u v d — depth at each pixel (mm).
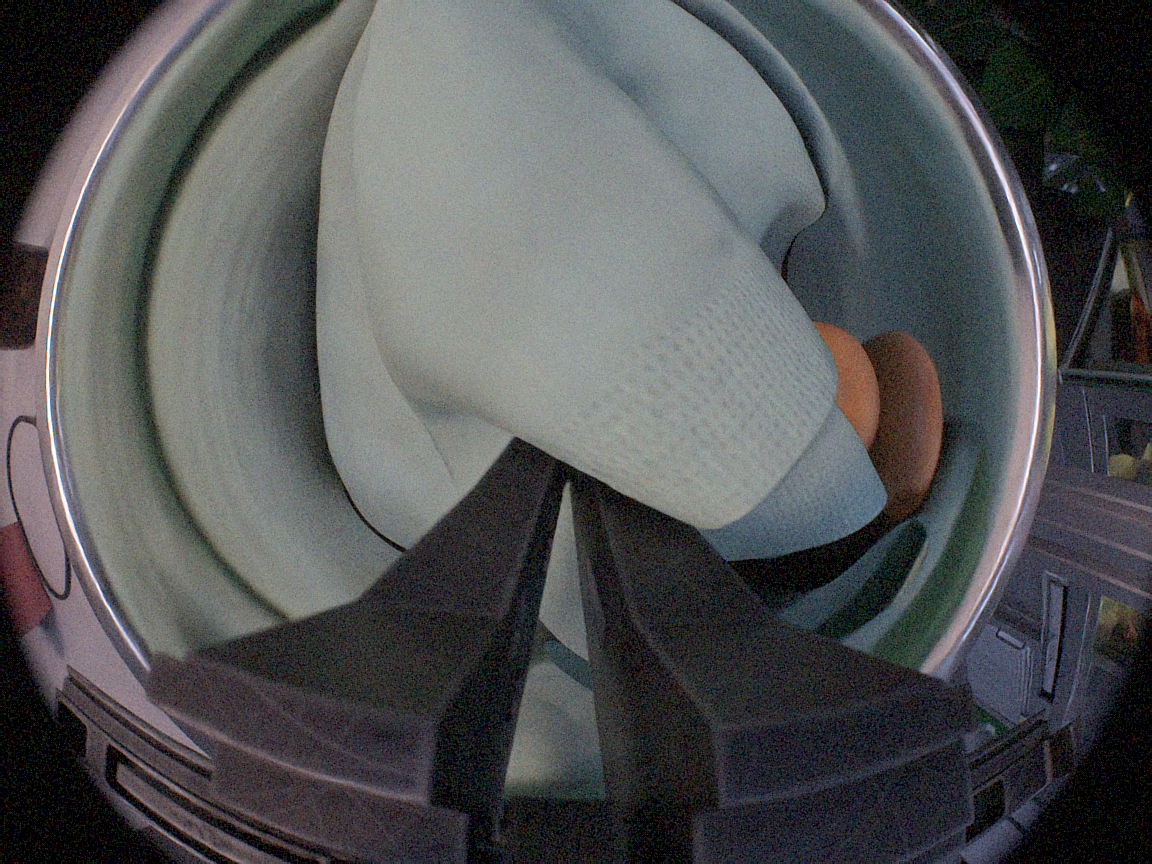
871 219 122
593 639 74
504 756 62
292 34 74
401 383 83
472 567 52
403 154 58
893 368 130
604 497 65
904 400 126
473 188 57
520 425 62
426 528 150
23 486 151
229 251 107
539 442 62
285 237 128
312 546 132
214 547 98
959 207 92
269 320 133
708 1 94
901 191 107
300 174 118
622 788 54
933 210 101
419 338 64
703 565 55
